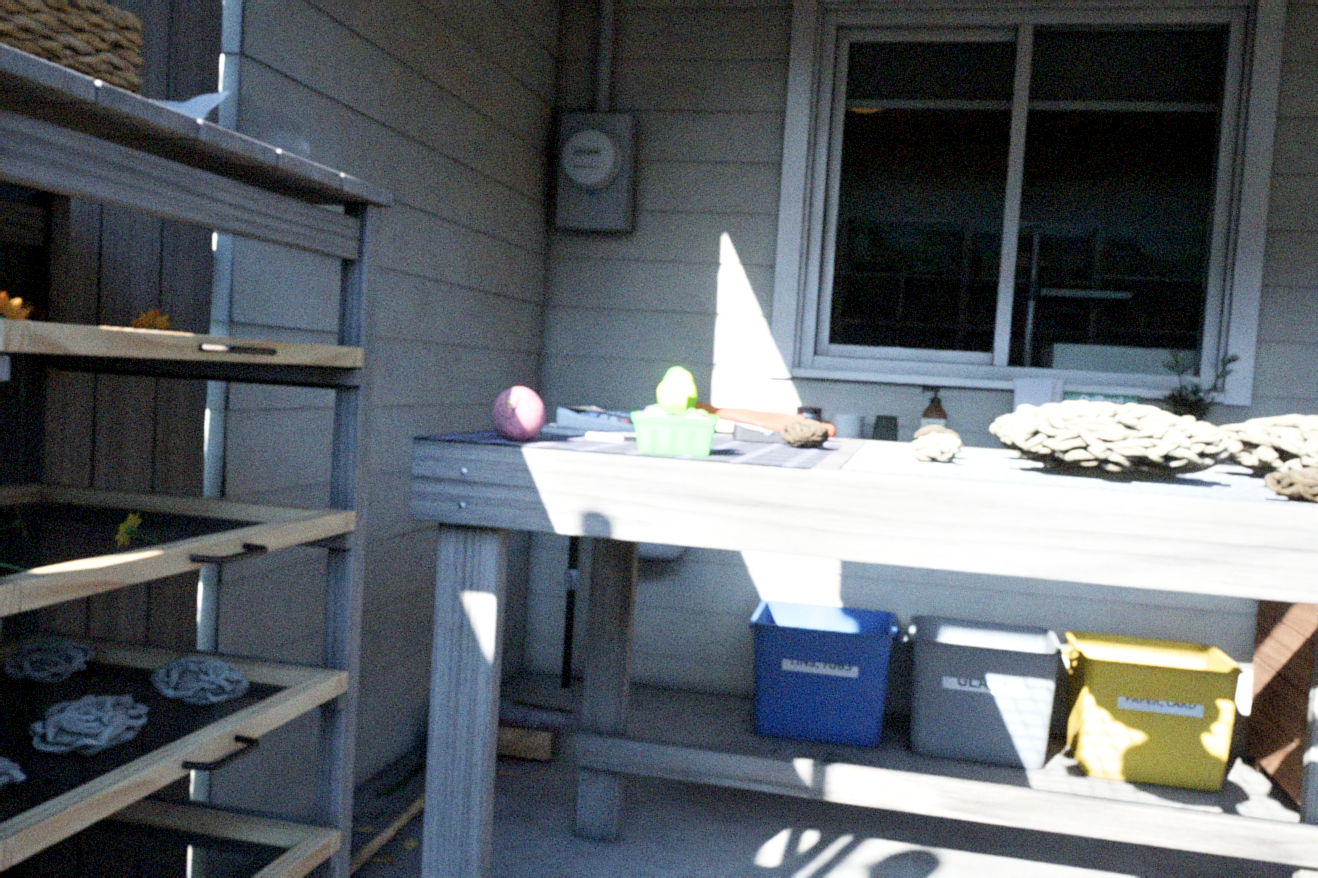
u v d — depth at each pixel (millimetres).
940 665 3066
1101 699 2980
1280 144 3181
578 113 3516
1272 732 2964
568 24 3601
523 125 3348
